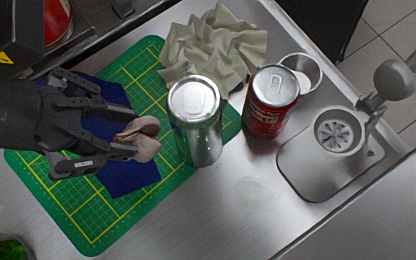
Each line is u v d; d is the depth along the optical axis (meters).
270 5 0.813
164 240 0.681
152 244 0.679
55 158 0.521
